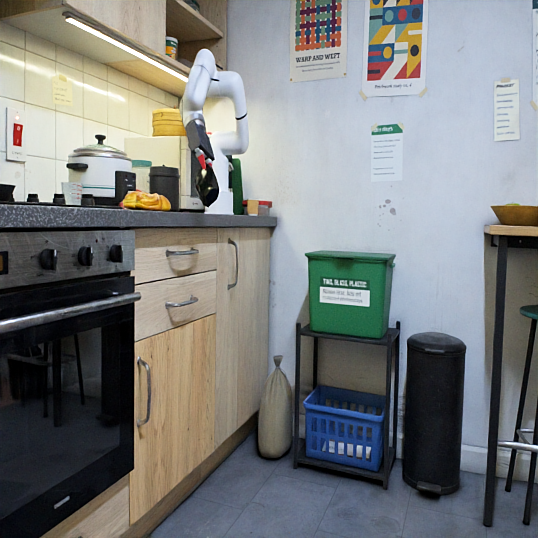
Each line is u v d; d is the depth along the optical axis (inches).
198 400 75.00
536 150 82.08
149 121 97.30
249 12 99.66
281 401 90.84
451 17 85.85
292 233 98.74
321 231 96.50
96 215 50.53
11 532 42.45
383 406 91.90
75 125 78.97
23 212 42.05
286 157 98.35
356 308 82.98
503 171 84.14
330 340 97.00
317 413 86.47
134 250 57.54
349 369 95.86
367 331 82.65
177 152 82.56
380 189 91.88
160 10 78.25
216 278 79.00
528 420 84.67
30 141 70.76
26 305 43.49
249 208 92.48
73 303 48.86
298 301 99.04
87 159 66.89
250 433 100.98
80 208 48.42
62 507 48.32
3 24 65.23
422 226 89.50
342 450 89.37
